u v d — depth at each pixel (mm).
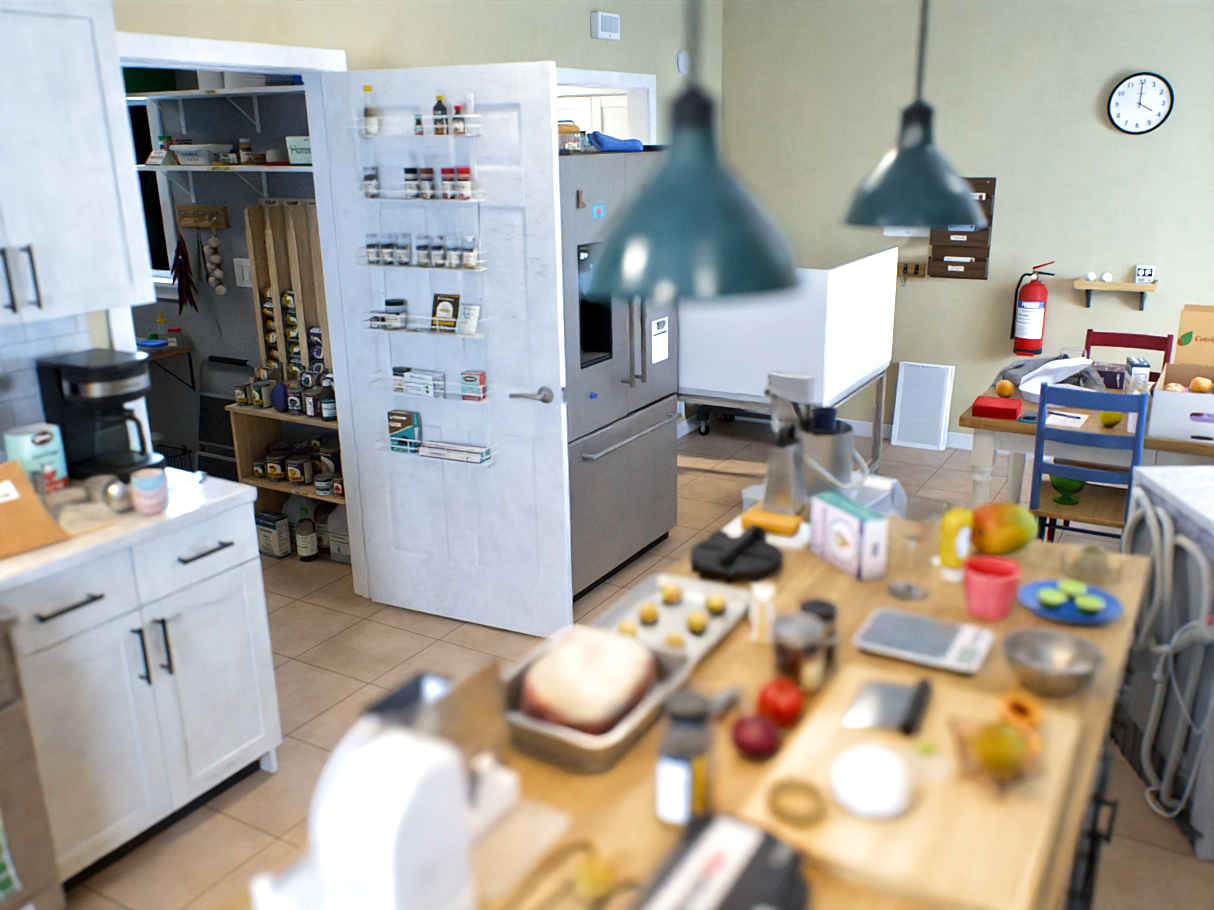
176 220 4918
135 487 2634
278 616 4192
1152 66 5257
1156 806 2941
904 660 1864
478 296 3661
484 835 1428
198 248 4799
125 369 2846
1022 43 5522
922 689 1666
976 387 6104
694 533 4984
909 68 5837
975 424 4019
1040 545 2383
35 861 2325
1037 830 1371
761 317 4436
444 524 4023
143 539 2595
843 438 2799
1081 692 1764
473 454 3757
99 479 2828
